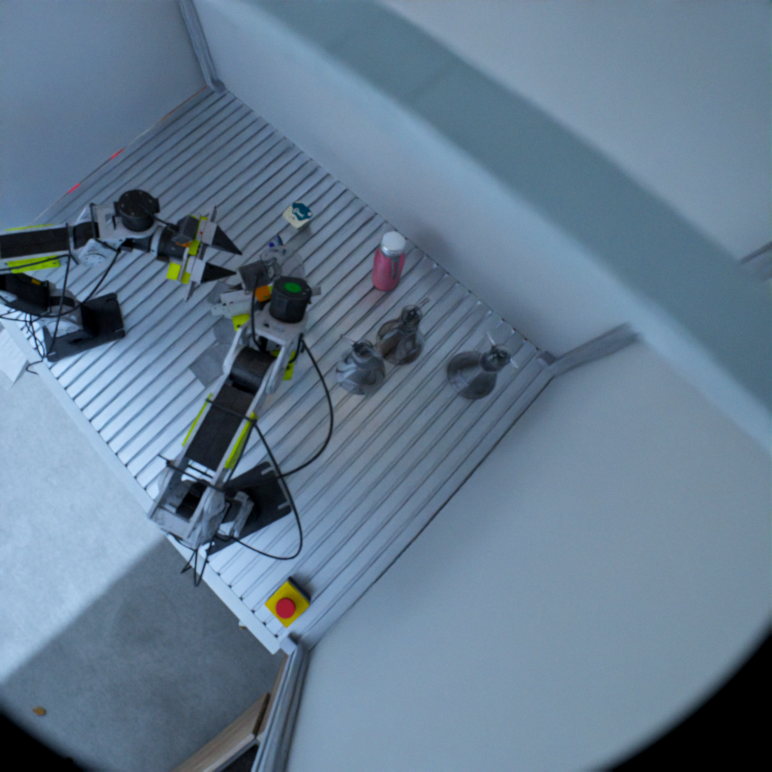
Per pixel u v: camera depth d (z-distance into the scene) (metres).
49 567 1.737
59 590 1.709
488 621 0.465
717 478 0.336
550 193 0.137
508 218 0.145
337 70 0.154
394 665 0.556
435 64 0.153
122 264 1.218
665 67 0.453
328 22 0.159
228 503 0.756
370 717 0.483
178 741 1.533
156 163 1.319
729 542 0.273
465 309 1.174
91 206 0.794
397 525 1.014
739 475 0.315
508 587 0.491
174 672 1.621
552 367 1.088
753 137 0.430
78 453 1.887
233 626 1.681
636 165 0.572
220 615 1.693
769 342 0.121
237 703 1.588
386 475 1.048
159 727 1.549
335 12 0.161
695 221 0.560
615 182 0.138
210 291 1.193
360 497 1.044
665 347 0.131
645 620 0.285
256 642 1.662
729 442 0.356
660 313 0.125
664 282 0.127
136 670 1.619
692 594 0.267
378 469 1.052
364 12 0.161
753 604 0.215
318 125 1.143
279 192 1.285
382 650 0.630
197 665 1.632
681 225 0.133
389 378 1.118
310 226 1.251
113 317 1.160
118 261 1.221
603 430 0.616
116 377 1.129
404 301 1.181
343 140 1.106
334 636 0.883
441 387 1.123
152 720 1.557
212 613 1.695
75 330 1.074
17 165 1.106
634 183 0.138
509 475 0.815
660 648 0.252
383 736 0.425
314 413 1.093
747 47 0.373
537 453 0.780
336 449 1.067
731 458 0.339
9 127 1.020
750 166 0.454
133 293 1.198
